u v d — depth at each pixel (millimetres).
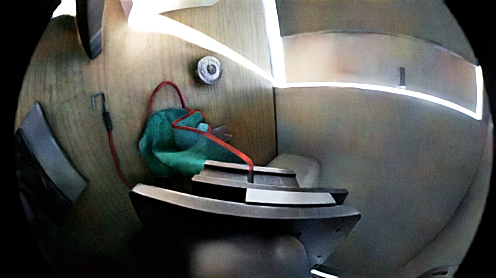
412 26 142
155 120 231
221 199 59
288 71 599
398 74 296
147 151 226
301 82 585
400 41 232
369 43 330
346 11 295
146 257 187
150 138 229
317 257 57
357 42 360
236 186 57
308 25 417
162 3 139
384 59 320
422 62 200
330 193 59
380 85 376
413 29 146
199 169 189
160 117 240
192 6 218
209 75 300
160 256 176
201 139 233
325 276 778
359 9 257
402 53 252
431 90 214
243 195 58
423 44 155
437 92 192
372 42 319
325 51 460
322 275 797
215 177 66
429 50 145
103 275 78
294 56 550
